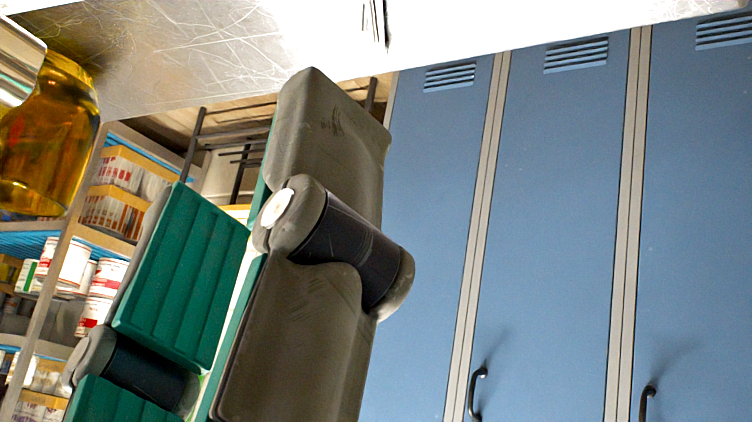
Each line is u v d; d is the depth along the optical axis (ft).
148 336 0.479
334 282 0.349
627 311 4.119
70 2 1.144
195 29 1.149
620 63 4.767
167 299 0.502
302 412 0.306
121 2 1.115
